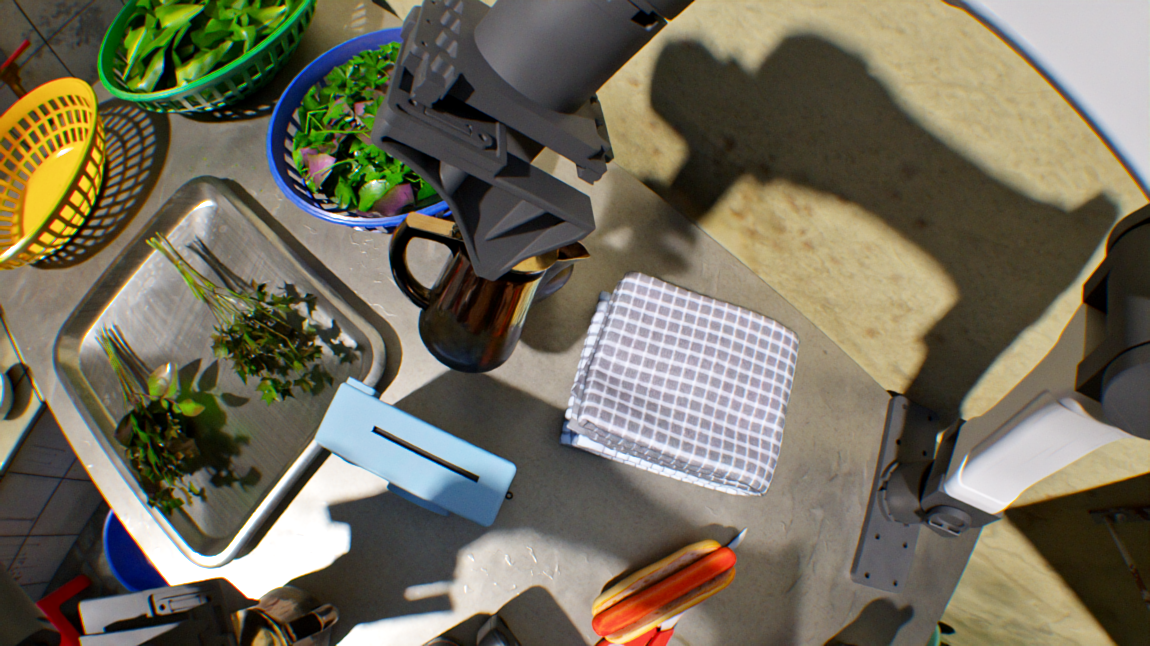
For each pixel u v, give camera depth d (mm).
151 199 442
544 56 174
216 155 466
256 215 437
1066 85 101
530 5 164
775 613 430
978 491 315
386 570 394
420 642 381
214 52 392
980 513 333
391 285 459
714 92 399
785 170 415
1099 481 371
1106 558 425
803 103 350
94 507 937
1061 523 457
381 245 468
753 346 422
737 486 406
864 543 450
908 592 453
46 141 413
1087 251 256
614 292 444
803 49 313
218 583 225
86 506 905
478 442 435
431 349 324
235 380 412
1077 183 233
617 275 495
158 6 419
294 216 462
